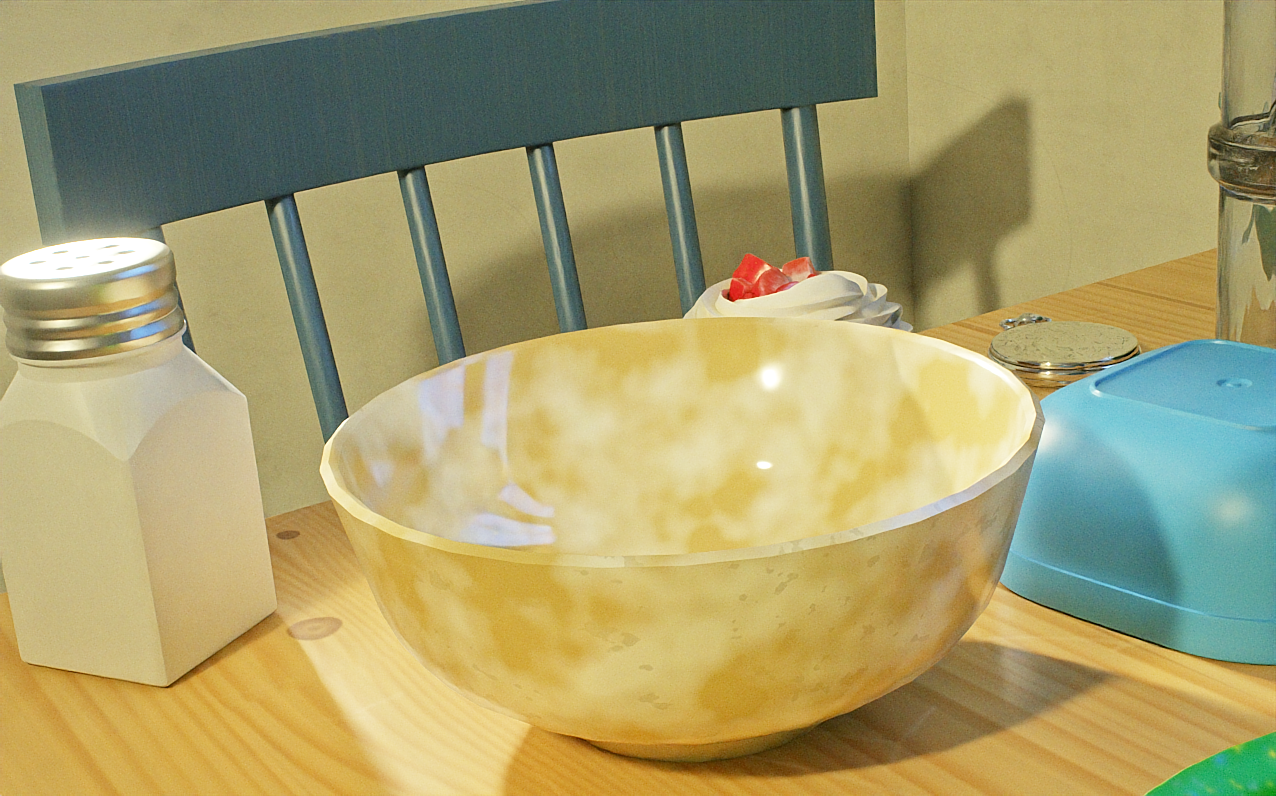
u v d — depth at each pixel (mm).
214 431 429
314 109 742
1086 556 415
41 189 678
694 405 449
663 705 331
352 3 920
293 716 405
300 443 959
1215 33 923
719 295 530
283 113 734
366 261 956
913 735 376
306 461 964
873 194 1132
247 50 718
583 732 344
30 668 439
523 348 441
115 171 686
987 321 645
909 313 1170
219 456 431
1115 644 407
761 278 529
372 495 393
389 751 386
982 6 1056
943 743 372
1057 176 1038
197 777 382
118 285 404
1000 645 410
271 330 936
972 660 405
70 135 670
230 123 719
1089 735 370
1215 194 947
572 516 441
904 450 424
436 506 419
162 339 415
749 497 444
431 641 348
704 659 324
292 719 403
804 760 370
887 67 1115
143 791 379
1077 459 417
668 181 833
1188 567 396
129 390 410
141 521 409
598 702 333
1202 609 395
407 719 399
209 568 431
